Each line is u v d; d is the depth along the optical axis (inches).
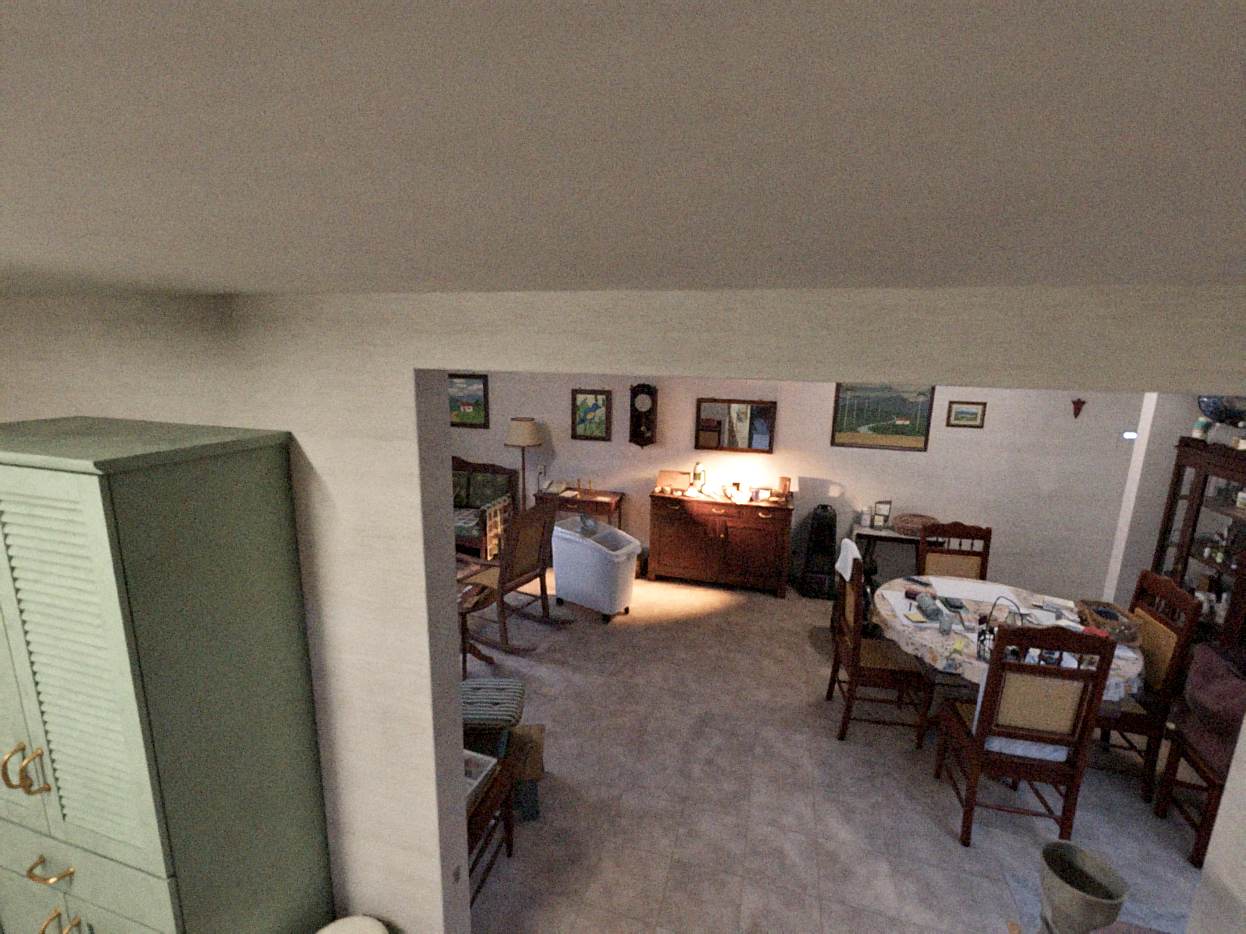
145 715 48.50
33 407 71.04
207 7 8.64
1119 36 8.89
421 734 62.99
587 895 88.45
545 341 50.01
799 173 15.89
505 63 10.14
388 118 12.69
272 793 61.88
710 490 204.20
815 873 93.05
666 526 205.25
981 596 131.37
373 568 60.43
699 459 214.25
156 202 20.76
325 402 58.07
